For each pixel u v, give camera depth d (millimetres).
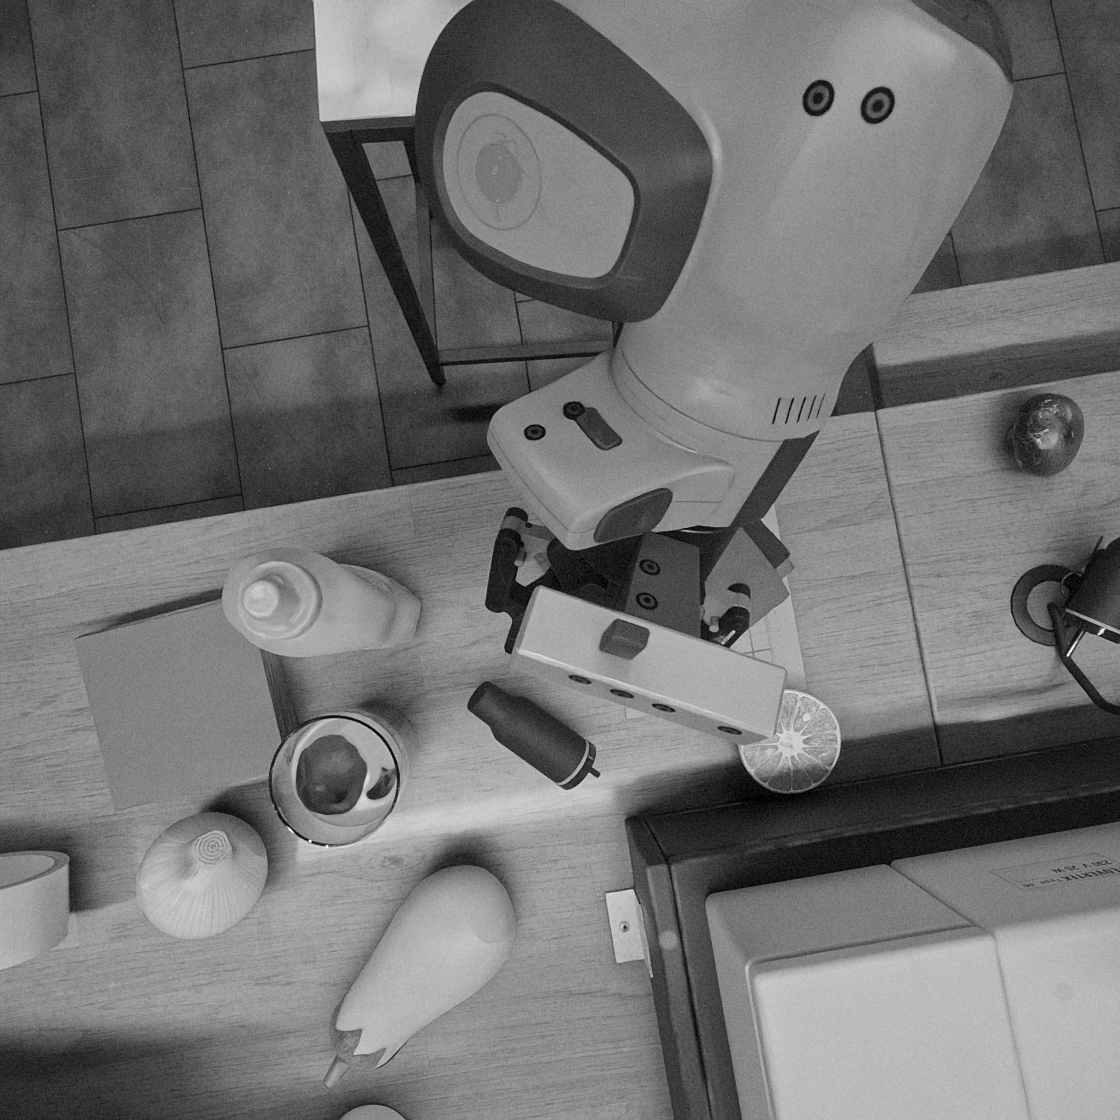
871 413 547
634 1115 517
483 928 452
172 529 541
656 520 281
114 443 1476
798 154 202
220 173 1509
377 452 1475
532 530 378
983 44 186
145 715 495
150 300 1493
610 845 528
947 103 189
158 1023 520
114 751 494
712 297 237
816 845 425
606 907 525
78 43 1525
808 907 382
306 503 543
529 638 240
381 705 534
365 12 693
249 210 1504
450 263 1498
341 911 525
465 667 535
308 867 527
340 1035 475
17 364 1485
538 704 534
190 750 494
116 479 1471
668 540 284
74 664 535
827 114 195
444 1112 517
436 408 1480
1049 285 773
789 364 245
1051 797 428
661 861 429
